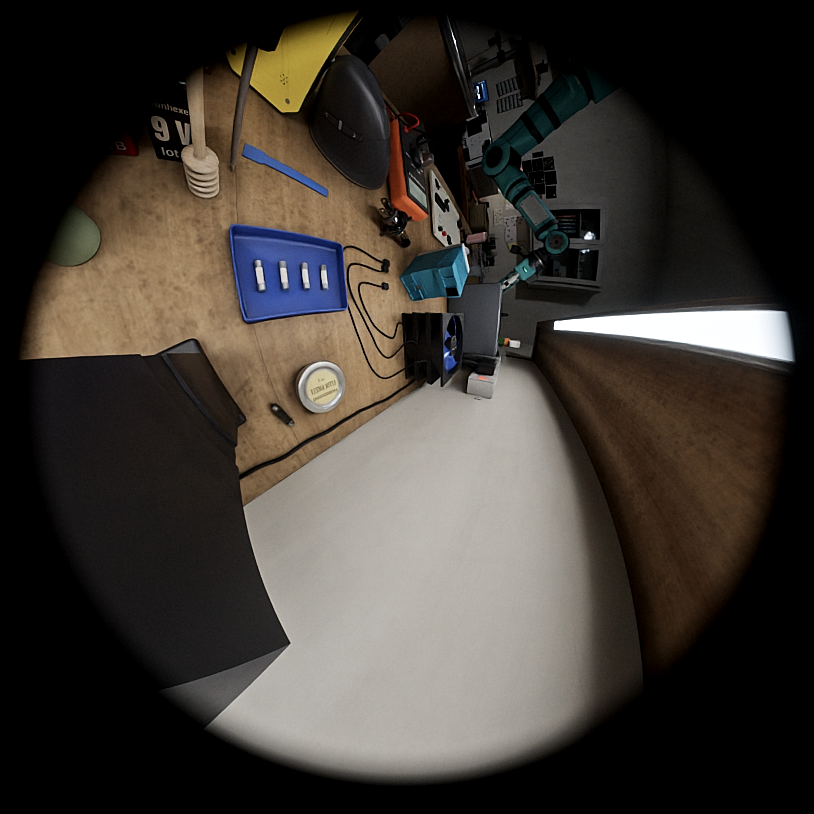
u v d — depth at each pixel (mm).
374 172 77
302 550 74
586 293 718
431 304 302
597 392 127
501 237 937
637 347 64
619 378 89
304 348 127
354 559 74
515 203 196
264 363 100
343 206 96
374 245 148
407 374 282
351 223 113
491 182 540
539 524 78
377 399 236
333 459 165
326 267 114
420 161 96
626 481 56
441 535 89
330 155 53
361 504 116
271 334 98
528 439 168
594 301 712
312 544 80
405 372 280
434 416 238
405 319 238
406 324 243
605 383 112
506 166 137
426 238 225
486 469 140
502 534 81
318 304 123
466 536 86
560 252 198
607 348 110
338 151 50
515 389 310
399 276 202
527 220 209
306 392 122
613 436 86
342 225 107
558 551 56
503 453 156
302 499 114
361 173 76
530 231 693
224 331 67
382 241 154
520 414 222
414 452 174
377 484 136
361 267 147
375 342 201
